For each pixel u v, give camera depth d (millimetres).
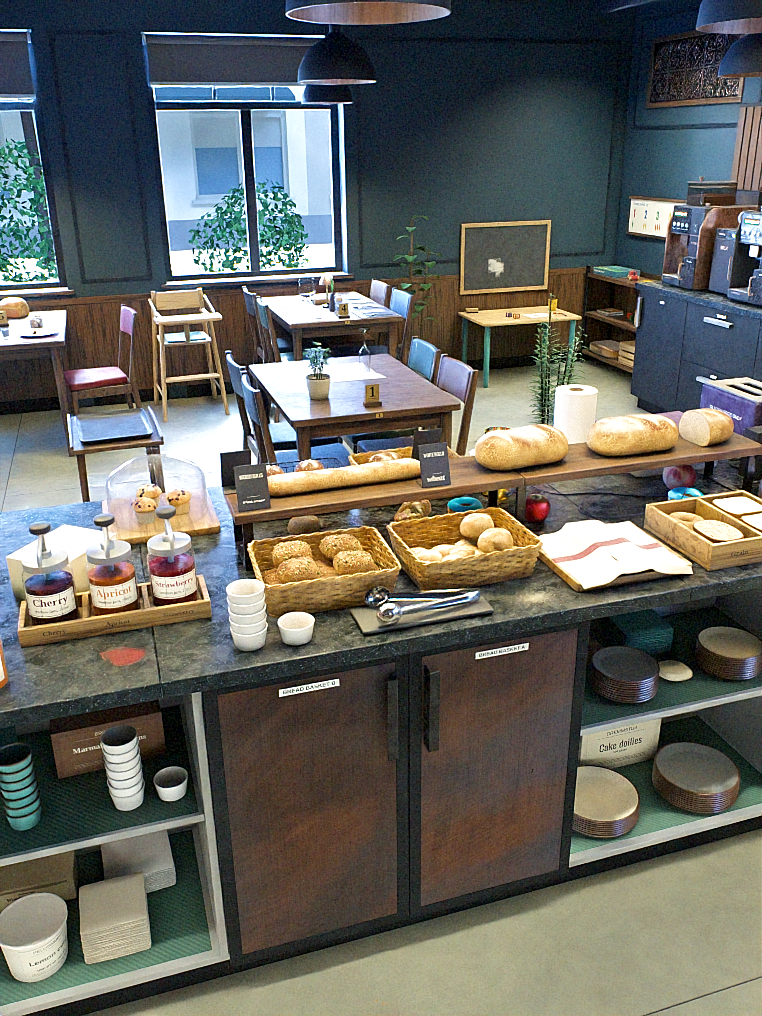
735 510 2225
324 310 6178
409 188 6870
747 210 5515
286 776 1858
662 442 2347
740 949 2149
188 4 5973
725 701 2237
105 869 2179
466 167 6948
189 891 2183
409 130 6713
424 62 6571
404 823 2004
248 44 6207
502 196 7121
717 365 5489
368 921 2079
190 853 2300
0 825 1846
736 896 2299
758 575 2029
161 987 2052
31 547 1986
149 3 5901
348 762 1895
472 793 2038
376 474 2166
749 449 2402
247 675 1707
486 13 6581
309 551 1980
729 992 2041
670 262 6027
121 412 4016
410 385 4241
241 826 1869
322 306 6263
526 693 1980
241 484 2025
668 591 1963
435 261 7137
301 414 3812
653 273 7122
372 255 6969
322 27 6275
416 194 6903
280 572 1892
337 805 1928
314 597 1875
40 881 2129
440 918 2247
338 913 2044
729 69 3685
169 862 2197
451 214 7045
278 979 2089
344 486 2154
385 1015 1999
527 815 2118
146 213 6357
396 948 2165
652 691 2212
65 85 5922
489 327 6895
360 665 1813
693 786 2415
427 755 1956
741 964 2110
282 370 4558
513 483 2209
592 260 7566
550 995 2040
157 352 6726
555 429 2303
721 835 2480
